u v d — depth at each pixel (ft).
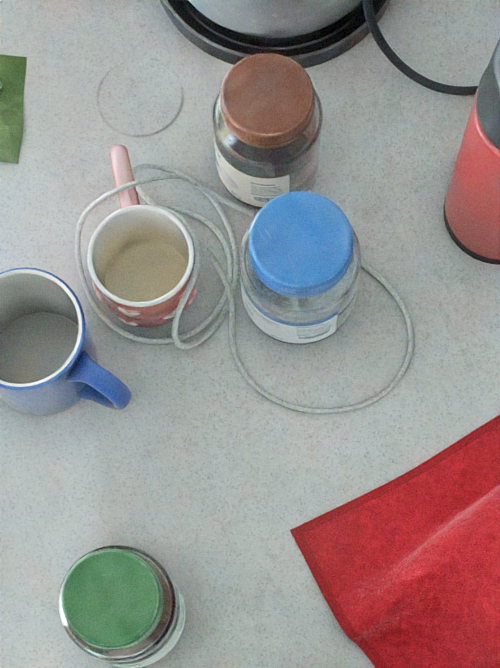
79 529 3.552
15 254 3.716
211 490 3.570
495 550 3.400
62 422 3.614
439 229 3.714
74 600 3.090
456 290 3.676
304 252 3.289
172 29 3.853
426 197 3.734
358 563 3.515
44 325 3.648
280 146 3.378
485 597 3.392
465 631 3.419
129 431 3.606
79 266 3.662
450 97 3.797
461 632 3.425
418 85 3.806
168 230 3.587
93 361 3.367
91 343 3.483
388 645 3.463
